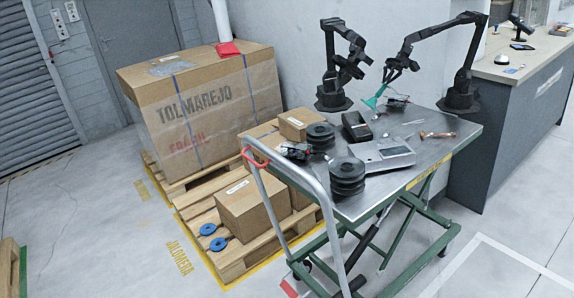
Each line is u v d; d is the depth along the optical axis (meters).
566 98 2.648
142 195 2.572
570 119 2.875
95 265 1.963
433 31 1.358
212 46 2.779
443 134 1.336
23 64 2.887
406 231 1.964
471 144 1.868
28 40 2.850
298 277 1.704
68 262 1.999
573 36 2.094
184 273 1.860
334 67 1.631
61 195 2.690
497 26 2.219
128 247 2.083
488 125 1.734
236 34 3.209
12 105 2.938
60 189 2.775
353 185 1.097
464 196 2.052
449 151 1.248
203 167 2.528
